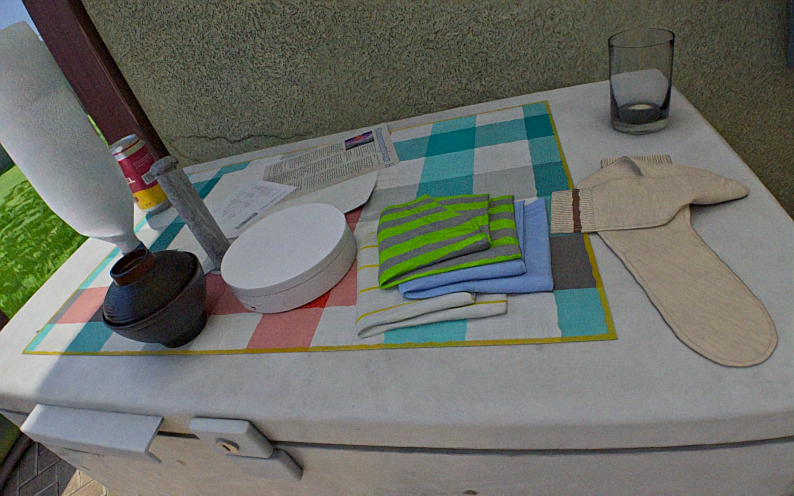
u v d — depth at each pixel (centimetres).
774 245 29.4
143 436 35.0
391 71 74.5
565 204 39.8
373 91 77.4
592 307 30.4
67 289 57.5
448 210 41.5
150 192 65.2
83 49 77.7
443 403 28.2
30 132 41.4
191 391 35.3
